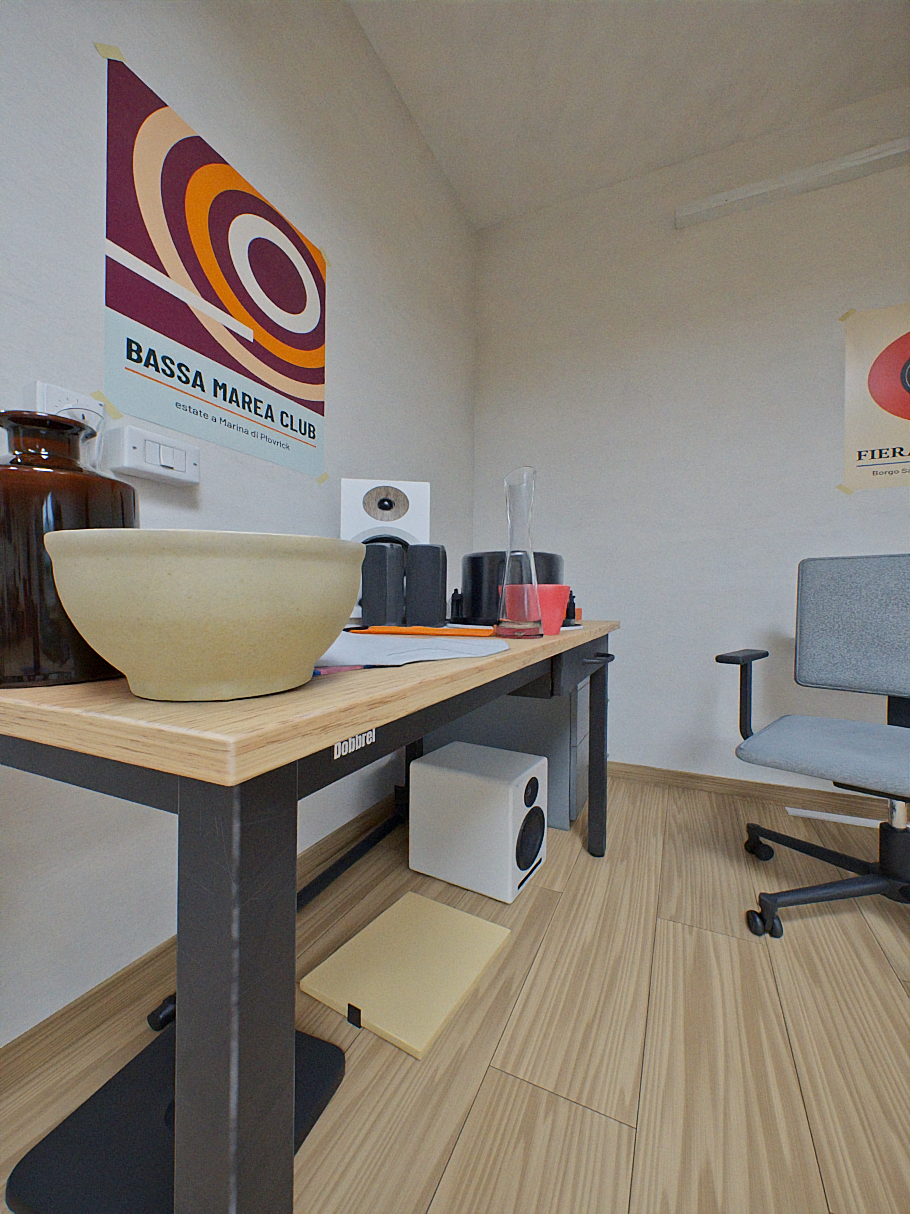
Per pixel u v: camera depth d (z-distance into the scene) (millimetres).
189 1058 230
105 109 746
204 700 246
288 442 1093
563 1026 743
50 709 236
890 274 1475
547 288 1914
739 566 1638
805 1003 788
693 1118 612
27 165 659
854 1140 588
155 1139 562
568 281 1880
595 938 937
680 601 1713
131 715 219
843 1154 573
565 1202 526
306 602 244
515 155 1697
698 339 1691
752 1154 573
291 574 234
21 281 654
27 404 649
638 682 1770
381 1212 516
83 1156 544
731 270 1650
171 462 796
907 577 1137
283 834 244
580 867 1186
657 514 1745
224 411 941
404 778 1563
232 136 952
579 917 999
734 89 1474
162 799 254
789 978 840
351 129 1284
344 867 1111
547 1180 546
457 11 1283
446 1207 521
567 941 928
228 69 942
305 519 1145
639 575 1769
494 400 2005
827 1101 634
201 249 893
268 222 1034
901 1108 626
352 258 1294
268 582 228
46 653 286
